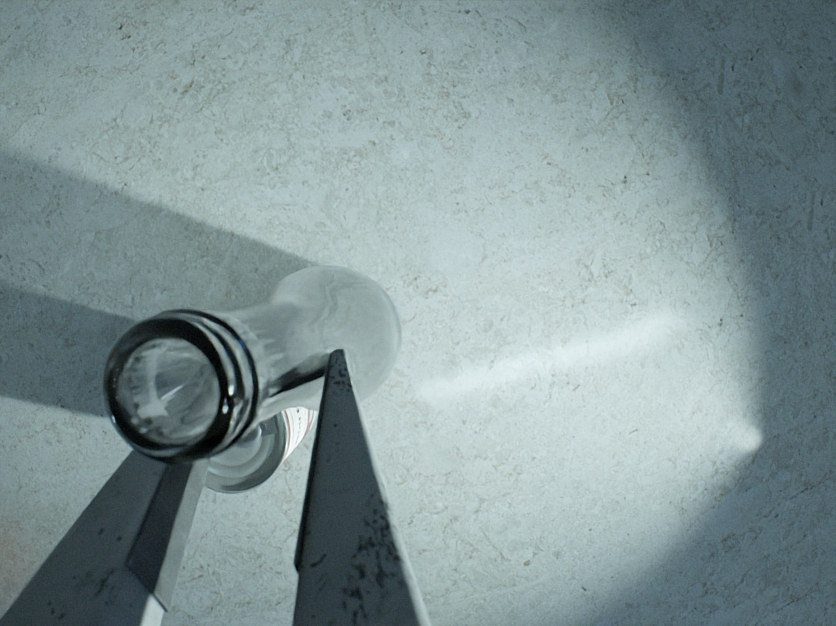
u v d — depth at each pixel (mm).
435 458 418
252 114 411
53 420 413
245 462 311
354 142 413
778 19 417
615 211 417
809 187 420
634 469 421
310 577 96
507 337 418
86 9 407
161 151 410
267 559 418
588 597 423
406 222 415
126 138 410
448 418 418
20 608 89
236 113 411
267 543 418
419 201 415
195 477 138
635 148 417
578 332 418
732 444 422
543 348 418
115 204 411
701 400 421
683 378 421
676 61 416
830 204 420
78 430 413
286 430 307
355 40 411
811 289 421
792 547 425
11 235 409
